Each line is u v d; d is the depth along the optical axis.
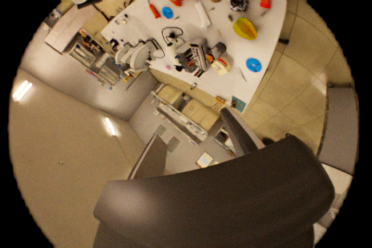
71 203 0.637
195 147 3.980
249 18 0.197
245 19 0.190
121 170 2.161
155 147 0.090
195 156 3.884
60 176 0.759
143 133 4.992
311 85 0.496
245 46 0.330
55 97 1.567
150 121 5.042
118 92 4.121
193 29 0.419
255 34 0.220
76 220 0.507
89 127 2.361
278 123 1.453
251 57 0.360
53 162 0.770
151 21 0.493
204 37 0.436
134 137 4.533
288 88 0.813
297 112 0.910
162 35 0.603
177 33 0.515
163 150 0.100
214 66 0.543
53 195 0.454
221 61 0.504
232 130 0.053
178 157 4.088
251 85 0.523
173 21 0.422
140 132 5.077
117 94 4.139
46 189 0.397
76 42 1.474
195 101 3.942
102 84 3.204
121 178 1.937
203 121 3.557
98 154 1.937
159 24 0.497
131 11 0.430
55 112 1.361
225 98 0.907
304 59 0.398
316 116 0.625
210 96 2.826
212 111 3.613
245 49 0.345
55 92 1.643
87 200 0.904
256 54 0.325
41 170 0.470
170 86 4.582
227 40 0.367
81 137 1.807
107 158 2.099
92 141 2.076
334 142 0.186
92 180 1.283
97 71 2.795
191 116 3.754
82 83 2.557
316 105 0.557
